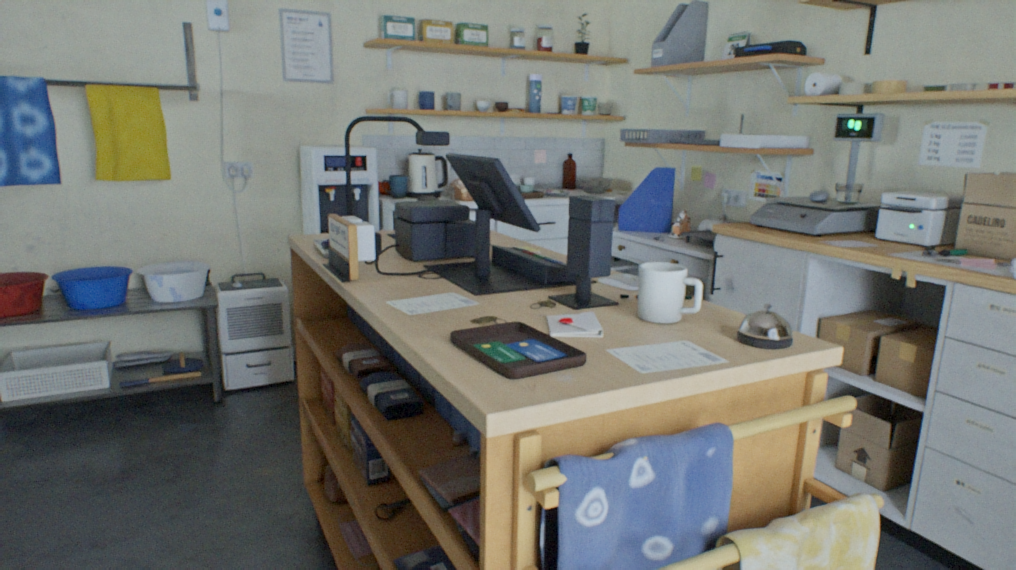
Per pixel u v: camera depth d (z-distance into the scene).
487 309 1.225
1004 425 1.725
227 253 3.272
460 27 3.423
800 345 1.056
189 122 3.074
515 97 3.790
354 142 3.435
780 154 2.958
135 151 2.753
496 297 1.312
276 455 2.531
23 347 2.970
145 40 2.928
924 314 2.430
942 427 1.868
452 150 3.675
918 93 2.128
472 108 3.687
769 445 1.036
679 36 3.209
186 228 3.165
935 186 2.374
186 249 3.185
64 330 3.028
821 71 2.739
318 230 3.095
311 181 3.070
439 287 1.384
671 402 0.919
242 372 3.109
